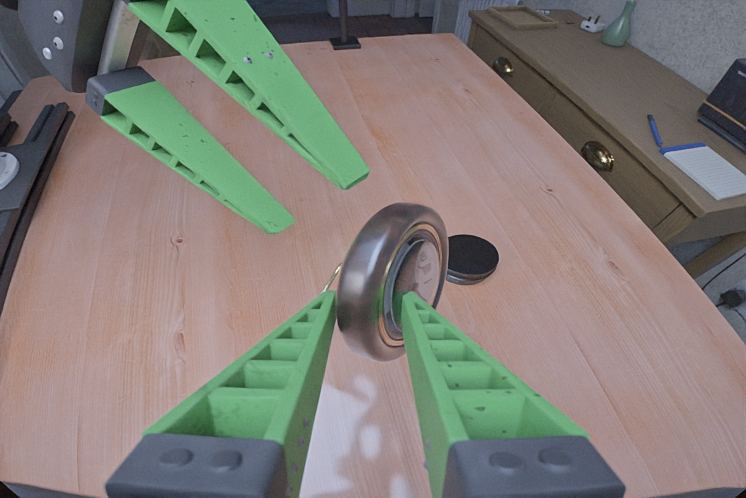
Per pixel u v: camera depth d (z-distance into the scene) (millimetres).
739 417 356
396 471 333
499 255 495
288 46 888
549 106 940
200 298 449
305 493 319
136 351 404
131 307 439
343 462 338
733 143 707
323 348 112
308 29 2838
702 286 1017
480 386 87
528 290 462
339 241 507
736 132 705
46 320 423
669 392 378
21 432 338
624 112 771
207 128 668
